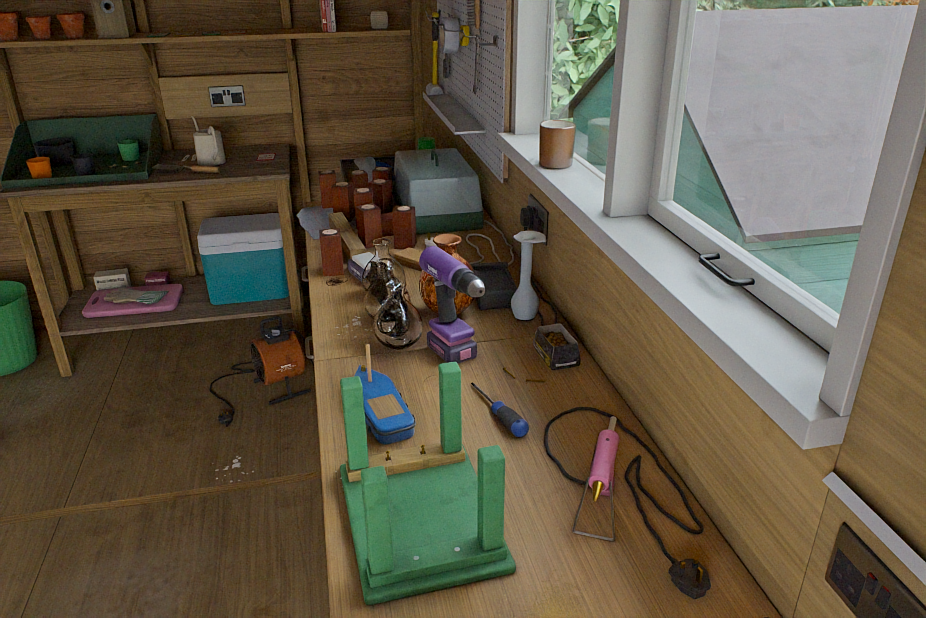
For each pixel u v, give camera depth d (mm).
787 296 1012
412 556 1040
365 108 3543
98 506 2487
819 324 952
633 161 1361
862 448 807
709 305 1069
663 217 1348
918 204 698
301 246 3781
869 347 781
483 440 1338
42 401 3052
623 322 1422
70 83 3218
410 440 1339
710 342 1007
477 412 1417
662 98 1305
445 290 1559
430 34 3147
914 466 737
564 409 1424
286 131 3510
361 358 1600
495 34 2032
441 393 1199
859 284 769
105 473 2640
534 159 1771
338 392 1481
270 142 3516
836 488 827
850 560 833
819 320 951
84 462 2695
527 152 1828
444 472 1231
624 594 1024
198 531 2379
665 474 1245
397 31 3171
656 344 1288
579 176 1644
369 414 1354
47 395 3092
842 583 850
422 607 1006
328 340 1672
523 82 1926
